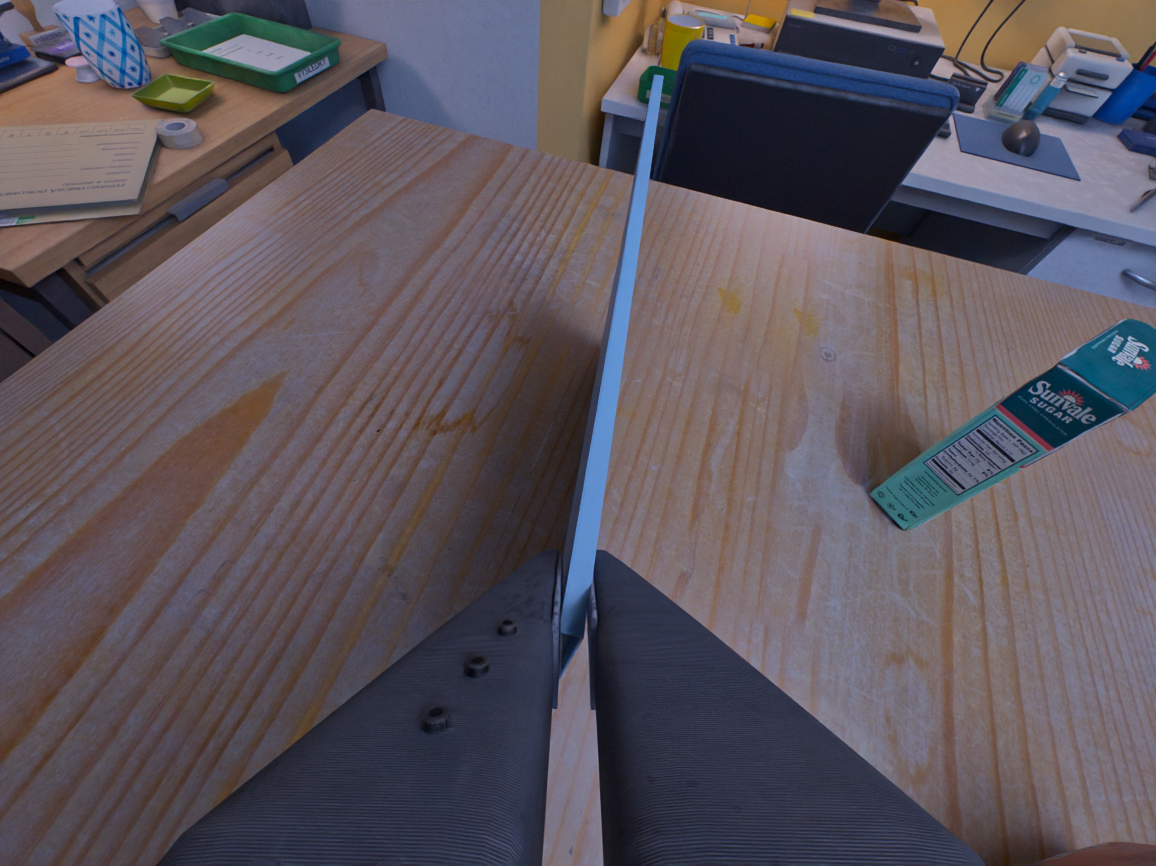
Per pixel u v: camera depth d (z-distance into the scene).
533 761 0.062
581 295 0.523
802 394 0.467
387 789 0.054
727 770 0.057
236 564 0.335
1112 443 0.463
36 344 0.495
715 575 0.358
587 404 0.439
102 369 0.419
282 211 0.564
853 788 0.054
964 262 0.617
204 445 0.385
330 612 0.323
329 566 0.340
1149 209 0.874
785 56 0.727
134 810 0.259
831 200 0.856
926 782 0.295
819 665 0.328
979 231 1.188
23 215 0.590
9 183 0.608
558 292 0.523
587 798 0.278
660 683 0.073
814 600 0.353
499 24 0.911
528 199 0.619
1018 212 0.876
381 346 0.459
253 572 0.333
